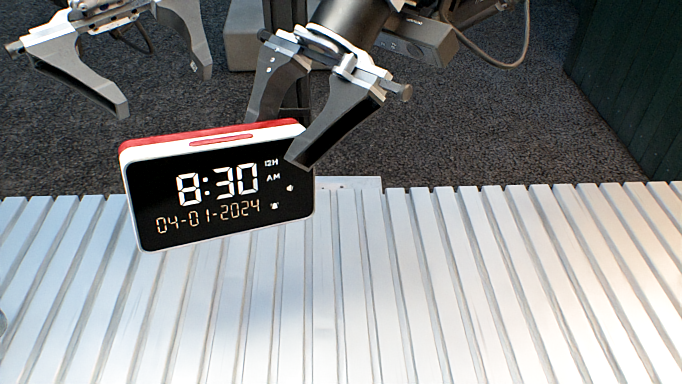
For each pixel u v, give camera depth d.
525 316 0.558
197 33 0.453
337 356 0.508
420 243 0.631
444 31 0.422
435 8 0.459
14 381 0.482
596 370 0.499
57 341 0.514
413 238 0.627
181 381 0.484
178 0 0.460
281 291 0.566
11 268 0.585
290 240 0.621
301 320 0.537
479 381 0.501
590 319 0.554
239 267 0.589
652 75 1.878
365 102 0.400
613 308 0.568
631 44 1.997
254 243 0.633
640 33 1.940
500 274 0.587
